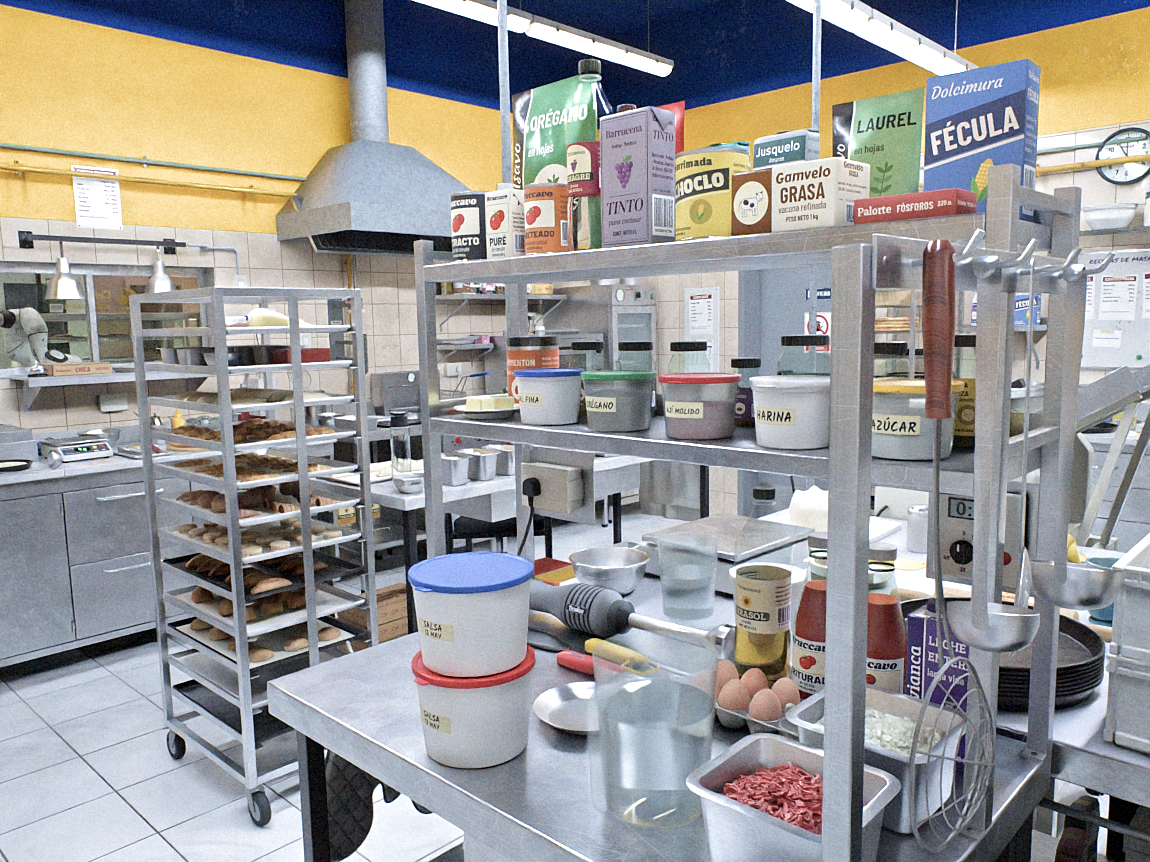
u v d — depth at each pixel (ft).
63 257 13.441
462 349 19.819
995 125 3.410
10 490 11.526
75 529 12.137
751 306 20.071
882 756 3.115
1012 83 3.356
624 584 5.782
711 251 3.682
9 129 13.198
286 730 8.660
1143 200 14.393
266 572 9.248
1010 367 2.970
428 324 5.114
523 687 3.731
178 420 14.414
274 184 16.305
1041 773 3.632
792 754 3.141
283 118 16.338
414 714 4.190
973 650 3.099
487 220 4.715
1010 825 3.364
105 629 12.520
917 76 16.695
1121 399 7.070
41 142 13.515
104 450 12.786
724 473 20.712
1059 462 3.252
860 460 2.190
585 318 20.544
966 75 3.464
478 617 3.557
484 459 10.275
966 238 2.969
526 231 4.510
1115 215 14.015
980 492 2.621
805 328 19.586
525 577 3.656
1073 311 3.252
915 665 3.662
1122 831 3.829
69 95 13.746
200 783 9.297
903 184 3.775
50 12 13.475
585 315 20.534
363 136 16.671
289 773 9.470
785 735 3.735
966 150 3.490
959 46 16.119
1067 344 3.258
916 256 2.314
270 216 16.294
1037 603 3.637
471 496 10.053
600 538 19.446
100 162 14.137
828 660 2.296
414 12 18.252
